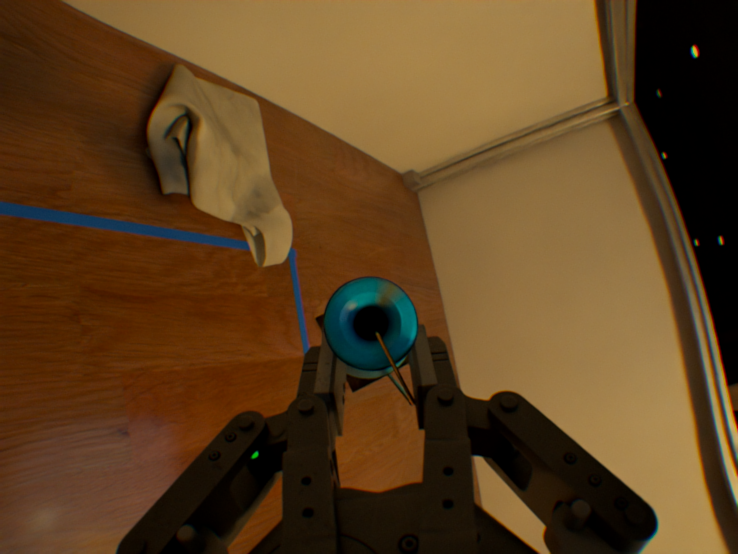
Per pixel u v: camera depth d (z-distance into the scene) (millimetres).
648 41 3109
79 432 290
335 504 85
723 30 1905
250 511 104
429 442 94
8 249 275
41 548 238
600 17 548
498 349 962
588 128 867
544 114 868
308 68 608
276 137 660
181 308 428
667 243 751
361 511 84
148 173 430
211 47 508
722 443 614
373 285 142
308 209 683
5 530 226
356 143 877
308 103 701
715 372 644
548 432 97
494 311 977
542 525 840
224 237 510
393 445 694
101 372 327
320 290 650
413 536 77
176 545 77
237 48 525
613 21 514
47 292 300
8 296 268
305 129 742
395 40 578
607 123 839
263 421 111
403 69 654
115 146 396
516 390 926
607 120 839
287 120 700
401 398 761
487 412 111
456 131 898
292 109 709
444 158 1027
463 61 652
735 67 1918
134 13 404
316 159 746
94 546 264
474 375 991
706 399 669
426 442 95
